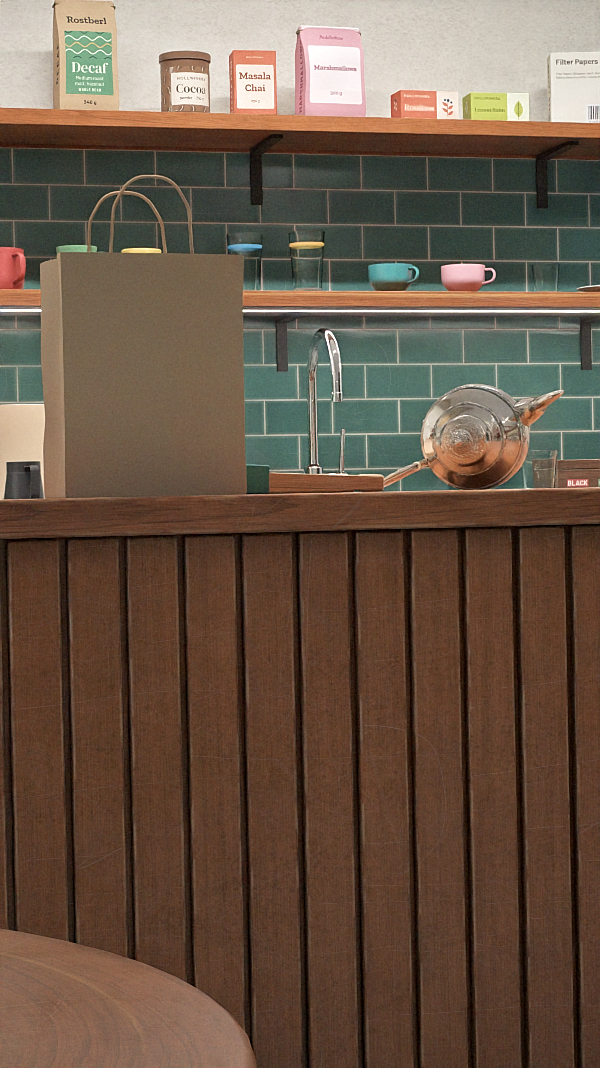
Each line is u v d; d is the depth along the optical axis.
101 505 2.233
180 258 2.342
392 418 4.727
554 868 2.416
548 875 2.414
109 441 2.322
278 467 4.662
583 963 2.426
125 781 2.304
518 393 4.801
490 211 4.778
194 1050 0.696
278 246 4.655
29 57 4.521
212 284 2.354
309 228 4.672
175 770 2.303
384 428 4.722
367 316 4.709
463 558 2.392
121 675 2.290
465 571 2.387
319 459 4.685
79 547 2.273
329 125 4.436
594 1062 2.432
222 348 2.360
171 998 0.769
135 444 2.331
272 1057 2.335
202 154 4.609
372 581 2.357
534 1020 2.412
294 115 4.417
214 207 4.618
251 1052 0.696
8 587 2.258
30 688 2.262
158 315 2.335
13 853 2.274
